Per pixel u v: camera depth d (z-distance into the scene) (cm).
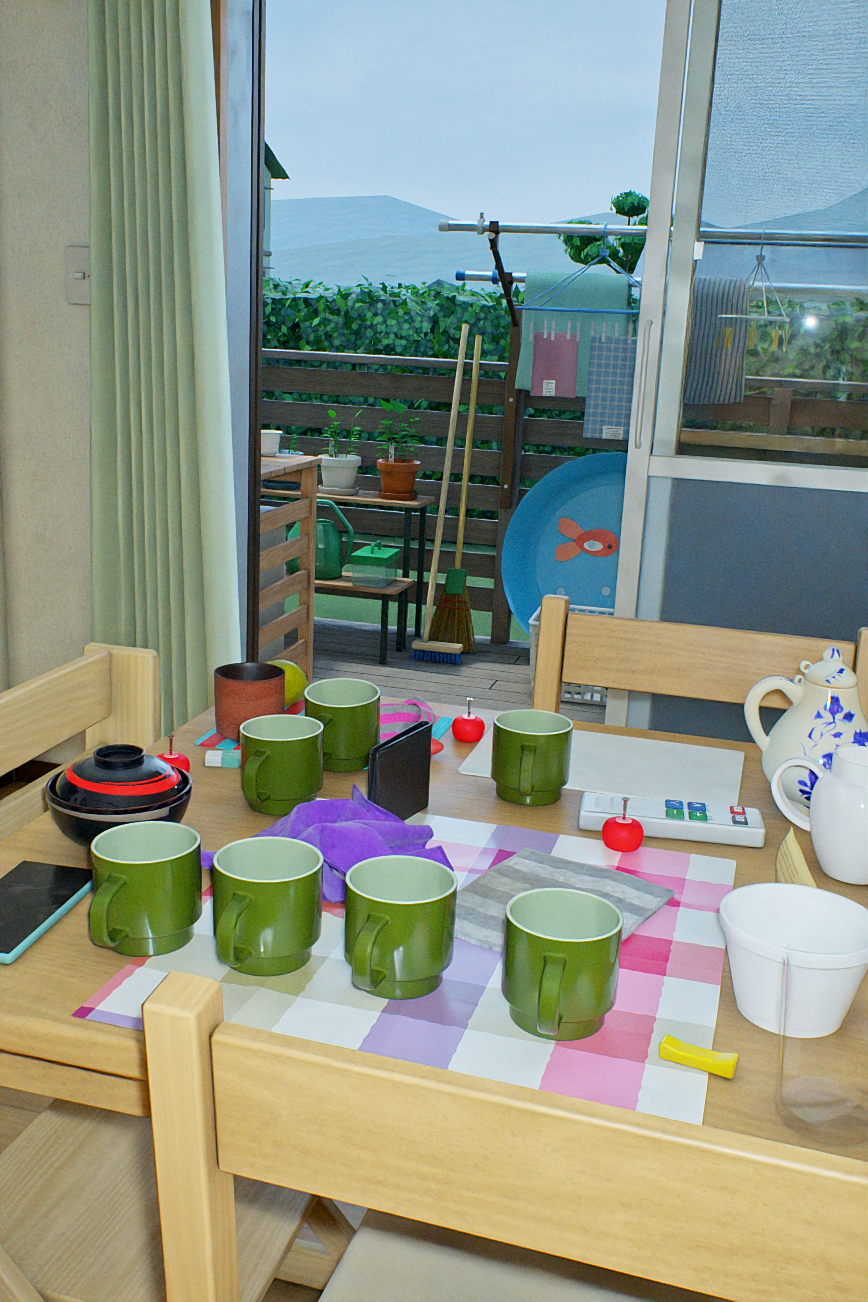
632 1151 63.6
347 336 713.0
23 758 138.4
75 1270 129.5
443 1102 66.1
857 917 96.9
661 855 123.3
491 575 505.4
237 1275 78.4
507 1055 88.8
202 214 277.1
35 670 330.1
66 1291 126.7
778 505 275.0
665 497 281.1
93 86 274.3
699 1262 64.7
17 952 98.3
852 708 131.4
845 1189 60.6
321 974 98.3
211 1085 71.1
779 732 134.0
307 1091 68.7
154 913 97.9
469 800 135.1
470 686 445.0
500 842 124.3
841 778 117.4
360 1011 93.4
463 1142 66.6
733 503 277.5
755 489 275.5
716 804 136.6
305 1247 168.0
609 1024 93.3
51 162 296.7
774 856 124.6
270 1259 132.1
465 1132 66.4
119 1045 88.7
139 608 306.4
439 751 146.9
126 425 296.8
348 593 523.7
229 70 284.5
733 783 143.2
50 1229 134.9
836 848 117.4
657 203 266.3
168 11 266.2
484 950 103.2
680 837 127.1
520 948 89.6
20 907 104.9
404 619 486.9
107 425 297.8
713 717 289.6
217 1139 72.2
